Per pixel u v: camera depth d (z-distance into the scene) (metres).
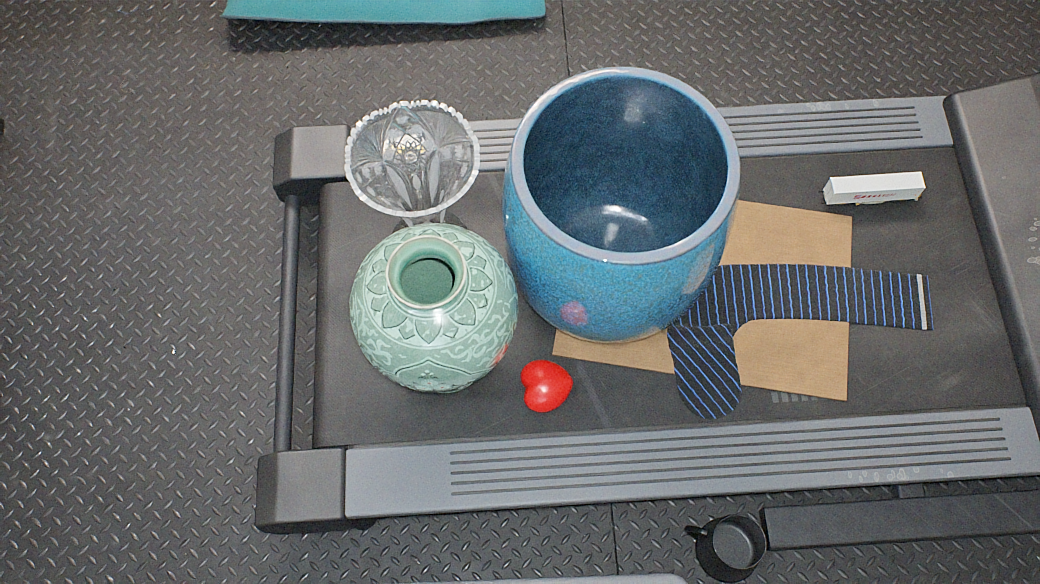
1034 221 1.363
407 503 1.240
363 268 1.110
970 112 1.455
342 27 1.736
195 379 1.461
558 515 1.377
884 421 1.285
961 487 1.393
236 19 1.744
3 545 1.360
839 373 1.313
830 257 1.385
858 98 1.673
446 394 1.305
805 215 1.414
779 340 1.333
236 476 1.400
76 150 1.629
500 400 1.301
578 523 1.372
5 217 1.576
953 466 1.259
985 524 1.327
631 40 1.724
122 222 1.572
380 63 1.704
